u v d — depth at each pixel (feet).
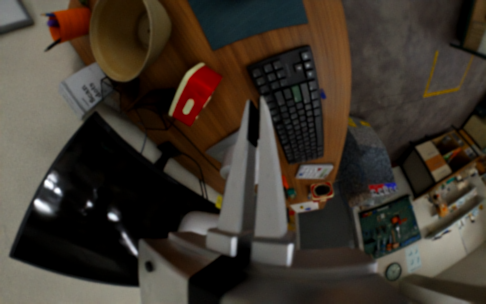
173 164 1.789
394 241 2.644
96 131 0.501
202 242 0.199
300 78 0.743
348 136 2.882
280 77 0.735
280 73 0.715
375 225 3.883
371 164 2.522
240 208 0.187
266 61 0.689
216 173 1.885
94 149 0.482
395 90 2.231
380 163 2.659
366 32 1.475
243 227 0.186
